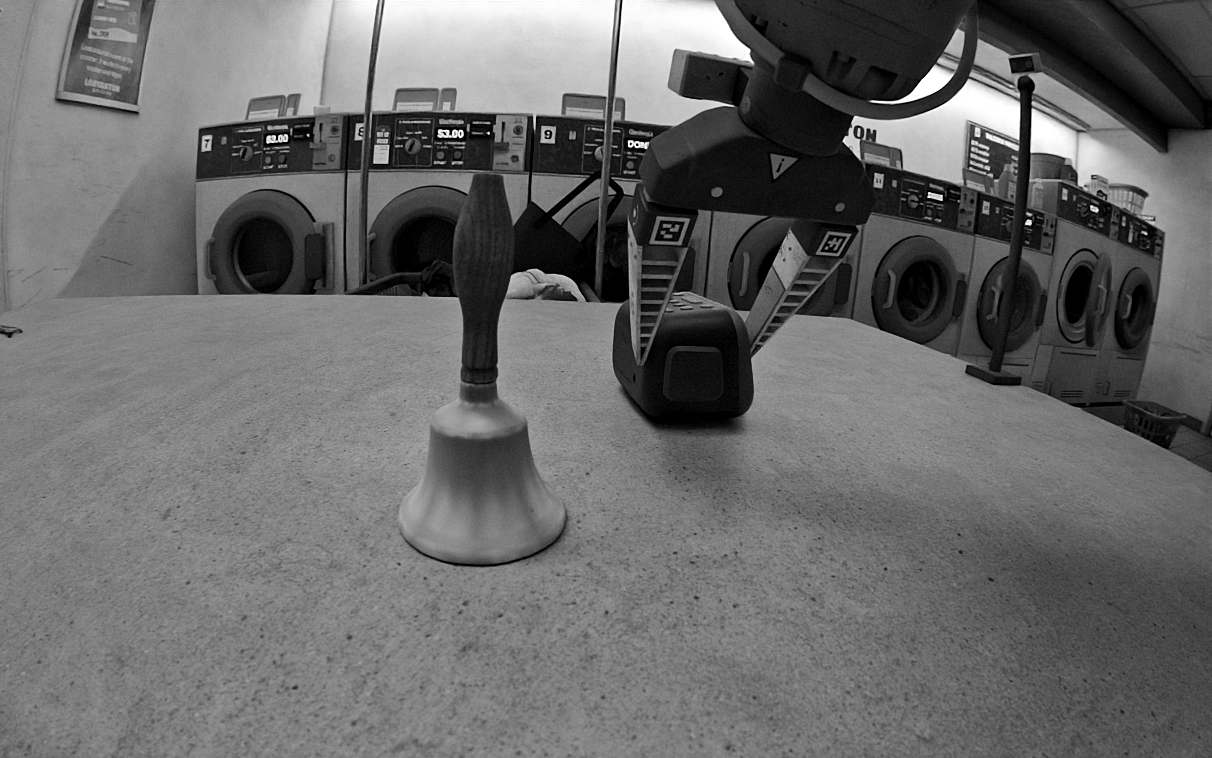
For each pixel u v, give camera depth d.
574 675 0.151
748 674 0.154
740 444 0.352
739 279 1.912
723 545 0.232
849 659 0.159
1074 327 2.351
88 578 0.132
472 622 0.170
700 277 1.937
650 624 0.178
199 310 0.680
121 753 0.073
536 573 0.203
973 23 0.185
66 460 0.206
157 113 1.326
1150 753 0.077
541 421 0.369
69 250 1.003
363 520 0.223
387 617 0.165
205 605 0.146
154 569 0.154
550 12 2.901
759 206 0.252
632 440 0.348
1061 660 0.139
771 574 0.210
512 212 1.770
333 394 0.382
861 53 0.162
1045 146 3.673
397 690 0.134
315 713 0.117
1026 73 0.488
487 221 0.196
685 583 0.203
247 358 0.454
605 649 0.164
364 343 0.547
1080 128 3.600
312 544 0.198
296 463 0.266
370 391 0.397
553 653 0.160
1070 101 3.091
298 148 1.575
